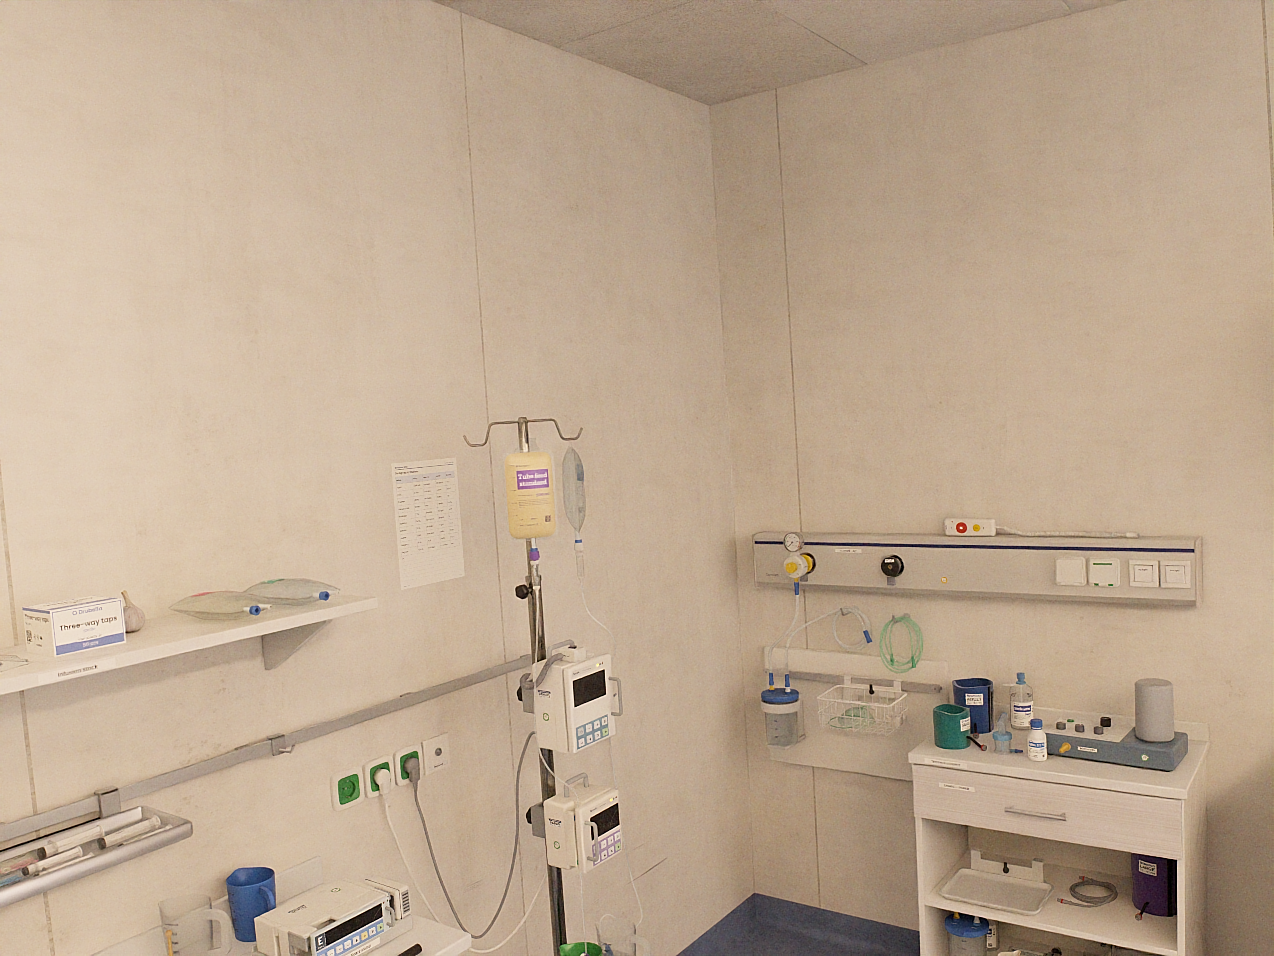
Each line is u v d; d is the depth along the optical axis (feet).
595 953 7.607
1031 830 8.997
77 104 6.076
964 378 10.394
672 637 11.049
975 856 10.088
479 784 8.701
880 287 10.829
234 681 6.875
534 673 7.482
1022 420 10.095
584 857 7.389
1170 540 9.165
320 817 7.404
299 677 7.290
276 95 7.203
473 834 8.632
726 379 12.004
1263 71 8.640
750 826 12.307
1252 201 8.782
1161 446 9.381
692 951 11.248
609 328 10.254
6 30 5.744
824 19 9.331
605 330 10.202
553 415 9.552
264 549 7.083
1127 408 9.524
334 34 7.610
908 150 10.526
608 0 8.613
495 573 8.904
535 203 9.397
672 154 11.208
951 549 10.318
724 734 11.866
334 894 6.442
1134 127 9.277
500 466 8.977
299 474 7.323
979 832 10.642
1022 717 9.982
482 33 8.873
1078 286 9.685
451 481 8.503
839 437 11.244
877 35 9.815
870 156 10.767
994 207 10.075
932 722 10.786
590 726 7.448
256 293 7.062
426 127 8.341
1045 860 10.263
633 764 10.452
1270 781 9.062
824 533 11.322
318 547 7.443
